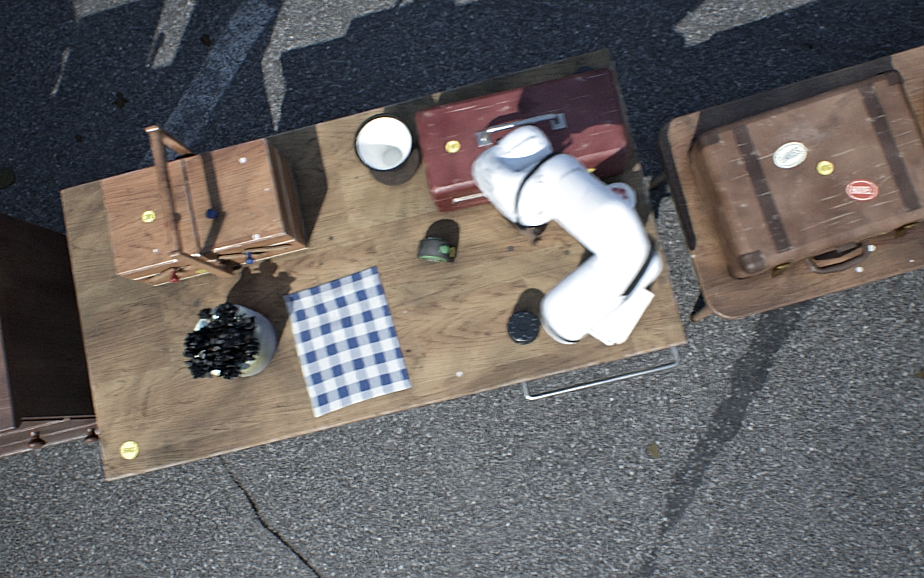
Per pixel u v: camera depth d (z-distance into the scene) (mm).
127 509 2335
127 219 1492
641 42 2376
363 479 2285
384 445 2292
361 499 2278
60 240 1869
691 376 2239
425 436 2284
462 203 1542
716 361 2238
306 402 1568
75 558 2331
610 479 2223
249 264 1615
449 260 1550
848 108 1699
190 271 1576
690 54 2358
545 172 1098
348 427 2308
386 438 2294
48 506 2358
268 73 2471
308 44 2471
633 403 2244
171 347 1607
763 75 2330
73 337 1827
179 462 1577
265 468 2314
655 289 1535
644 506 2206
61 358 1760
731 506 2185
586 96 1443
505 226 1577
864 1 2331
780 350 2226
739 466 2197
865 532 2145
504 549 2225
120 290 1632
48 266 1795
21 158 2509
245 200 1476
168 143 1457
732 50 2348
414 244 1589
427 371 1554
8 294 1627
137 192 1497
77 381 1800
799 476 2179
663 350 2255
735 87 2333
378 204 1607
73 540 2338
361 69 2445
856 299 2225
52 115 2518
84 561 2327
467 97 1619
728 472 2197
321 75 2454
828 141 1694
